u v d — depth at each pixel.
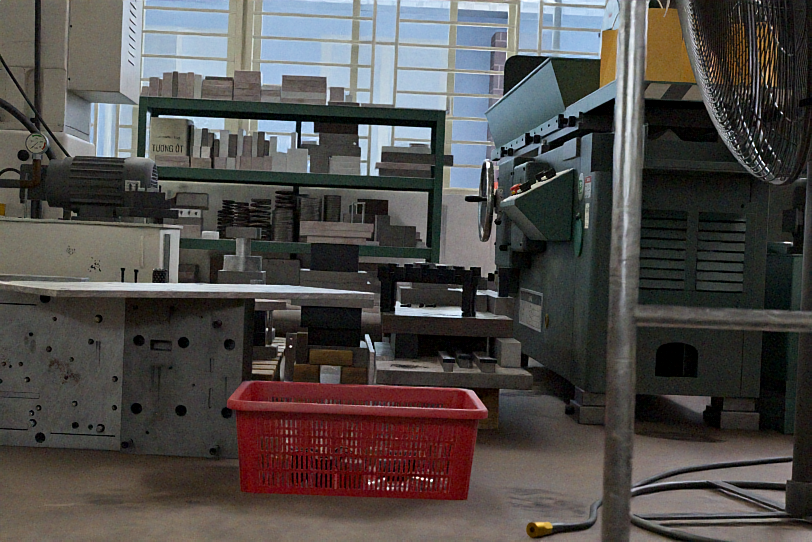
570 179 3.966
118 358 2.888
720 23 2.242
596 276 3.644
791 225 3.777
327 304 3.740
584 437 3.406
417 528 2.235
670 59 3.735
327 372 4.785
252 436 2.471
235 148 7.359
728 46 2.230
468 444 2.488
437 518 2.324
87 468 2.663
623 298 1.165
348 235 3.750
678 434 3.534
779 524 2.399
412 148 7.326
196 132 7.350
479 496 2.544
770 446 3.387
